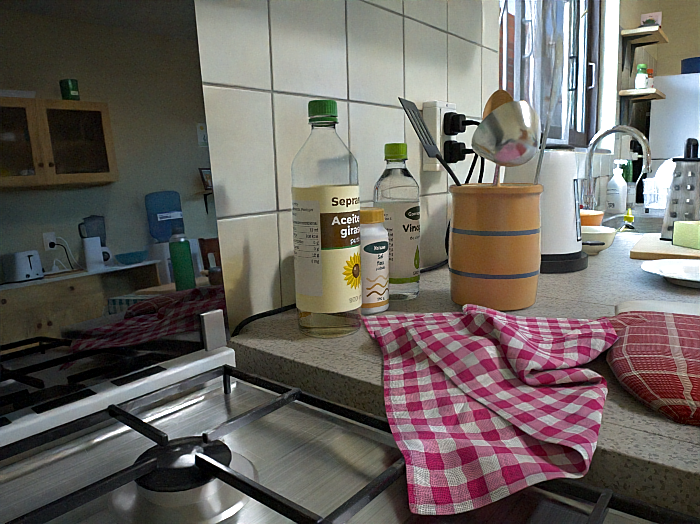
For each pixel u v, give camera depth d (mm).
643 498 332
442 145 941
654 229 1748
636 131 1531
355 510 303
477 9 1069
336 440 432
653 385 395
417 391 440
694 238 1012
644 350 447
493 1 1124
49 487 369
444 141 945
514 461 337
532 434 364
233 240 633
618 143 2177
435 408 415
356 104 790
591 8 2059
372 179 840
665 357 428
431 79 952
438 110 923
